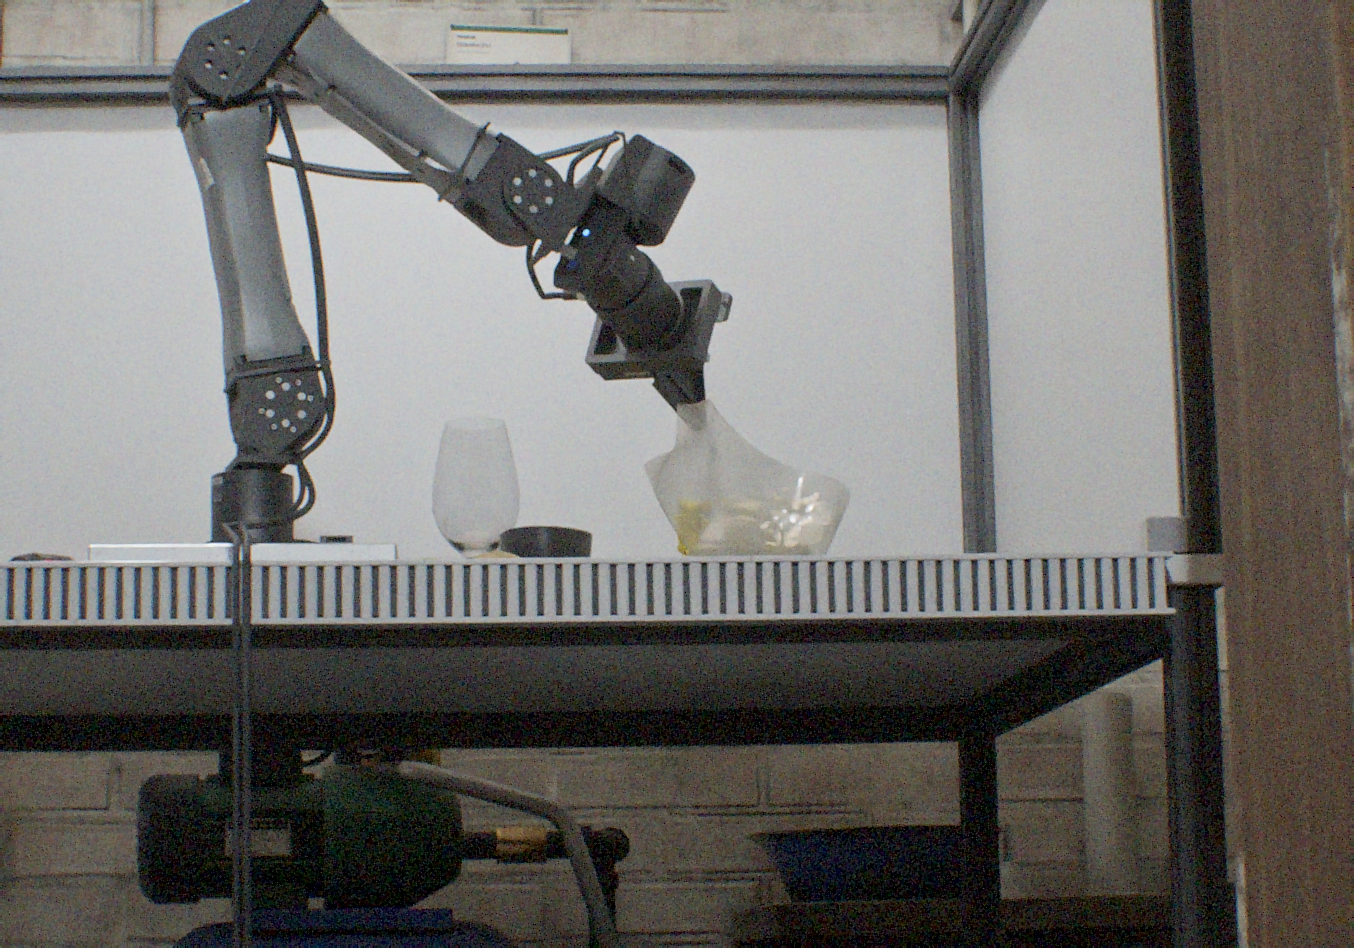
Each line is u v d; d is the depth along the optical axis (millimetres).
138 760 3558
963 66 3052
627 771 3609
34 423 3033
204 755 3567
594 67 3113
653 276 2311
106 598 2022
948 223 3143
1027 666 2650
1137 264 2408
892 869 3328
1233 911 3219
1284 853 1356
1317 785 1307
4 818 3530
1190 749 2101
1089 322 2595
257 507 2162
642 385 3088
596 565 2062
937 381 3112
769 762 3628
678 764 3617
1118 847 3532
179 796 3231
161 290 3067
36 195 3075
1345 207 1269
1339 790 1275
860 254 3130
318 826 3232
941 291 3130
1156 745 3677
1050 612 2069
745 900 3595
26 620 2015
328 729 2965
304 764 3353
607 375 2388
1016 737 3663
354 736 2959
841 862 3334
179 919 3527
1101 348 2547
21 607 2017
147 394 3047
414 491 3051
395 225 3098
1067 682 2482
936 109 3165
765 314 3111
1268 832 1383
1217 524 2121
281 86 2213
